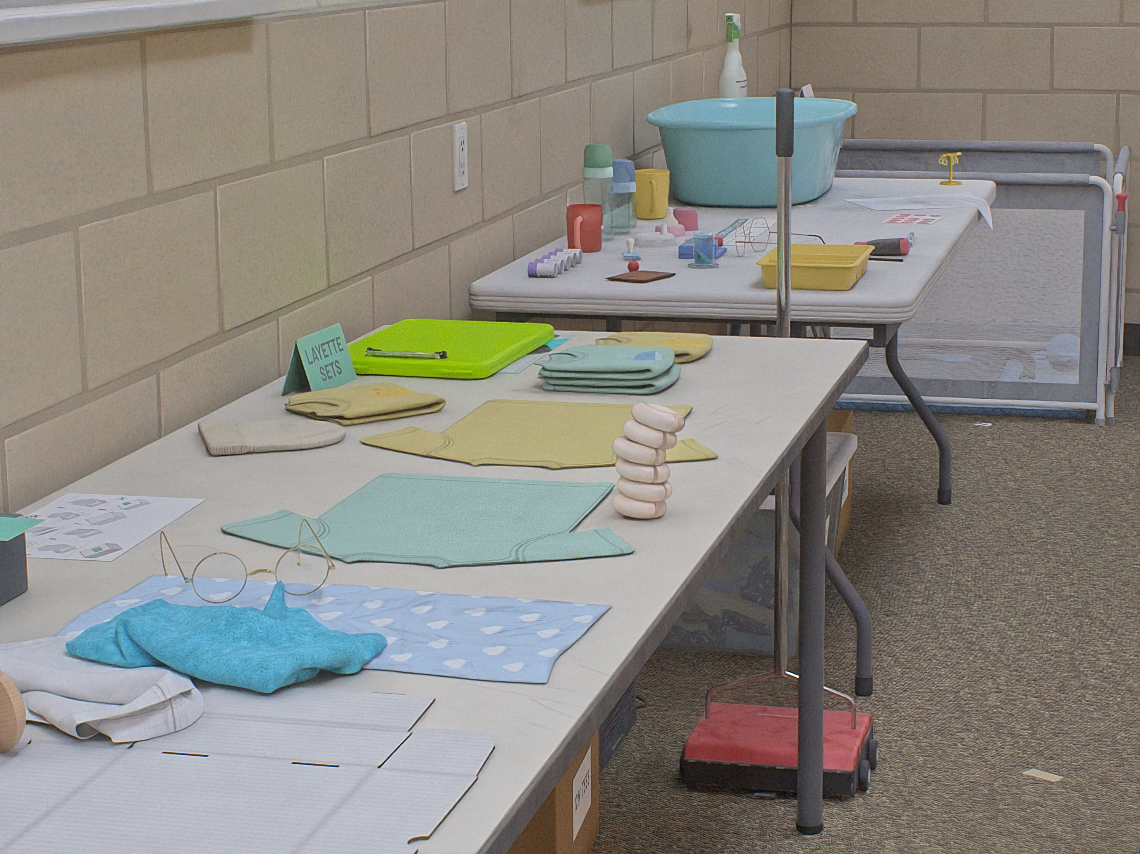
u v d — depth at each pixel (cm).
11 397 258.1
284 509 250.1
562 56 480.0
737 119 564.9
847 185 554.8
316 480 266.7
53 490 268.8
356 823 164.3
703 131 505.8
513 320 416.0
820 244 421.6
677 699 423.2
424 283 398.2
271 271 330.4
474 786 172.0
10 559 219.5
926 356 655.3
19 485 260.8
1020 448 619.8
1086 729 405.5
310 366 314.2
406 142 385.6
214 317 311.7
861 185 554.5
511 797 169.7
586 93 500.5
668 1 575.0
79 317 273.6
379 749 179.0
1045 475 589.6
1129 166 717.9
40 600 220.4
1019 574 501.3
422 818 165.1
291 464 274.7
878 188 548.1
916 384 657.5
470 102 419.1
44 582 226.4
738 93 584.0
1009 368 650.4
